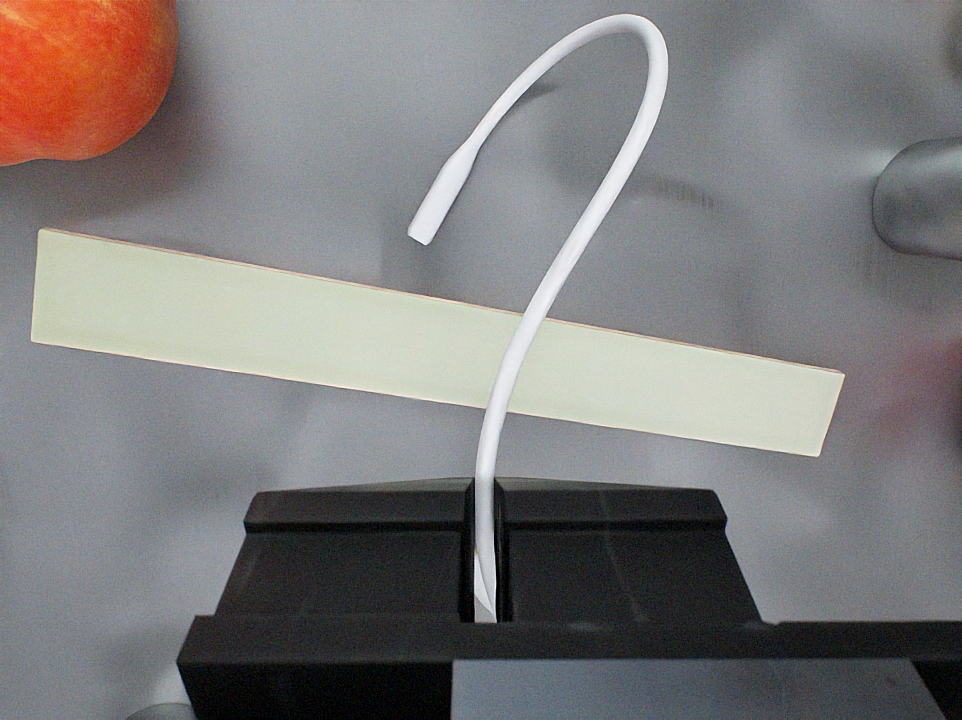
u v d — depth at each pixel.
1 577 0.240
